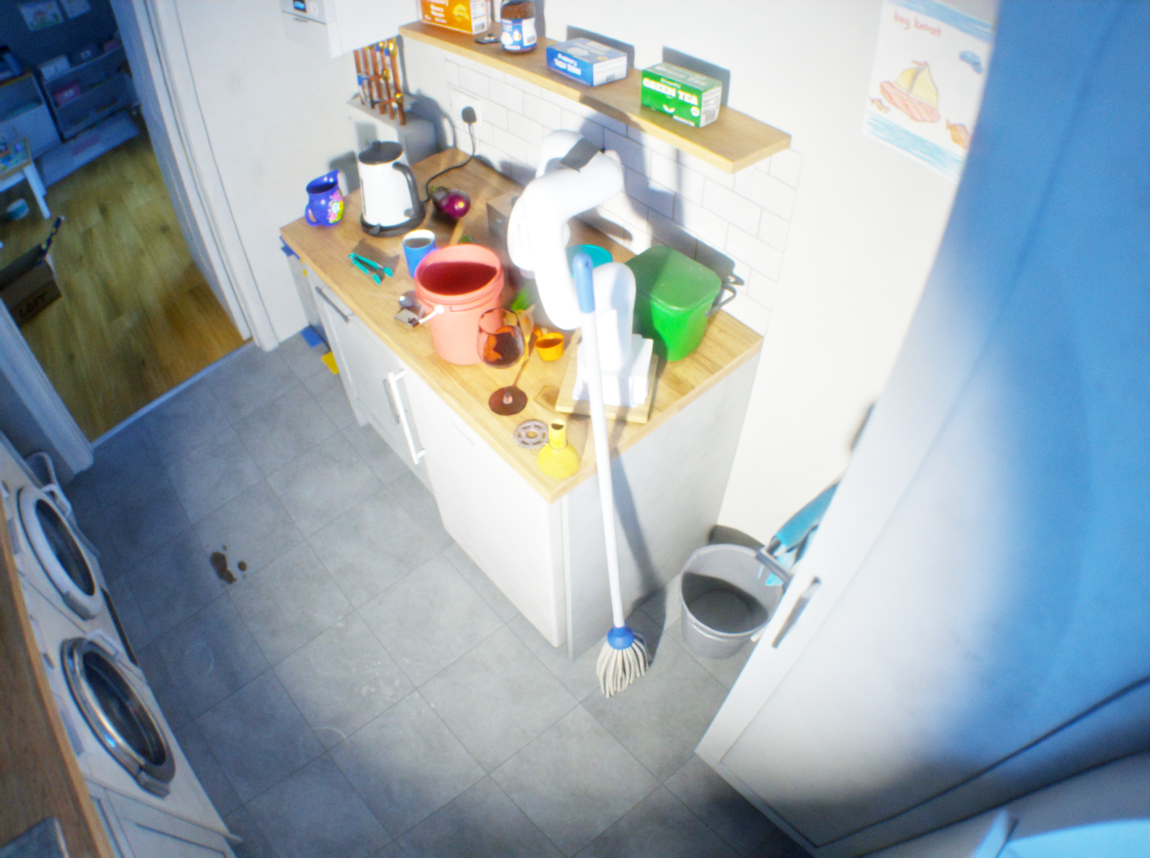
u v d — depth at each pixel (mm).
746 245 1434
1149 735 505
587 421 1397
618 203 1685
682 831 1656
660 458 1536
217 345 2906
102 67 4985
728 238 1464
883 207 1121
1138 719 508
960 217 472
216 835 1425
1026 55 347
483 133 1969
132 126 4783
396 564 2215
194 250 3047
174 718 1825
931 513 669
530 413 1413
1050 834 570
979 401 554
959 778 829
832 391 1468
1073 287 421
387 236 1812
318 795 1712
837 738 1067
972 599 671
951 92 879
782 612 990
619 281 1224
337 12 1690
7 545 1208
